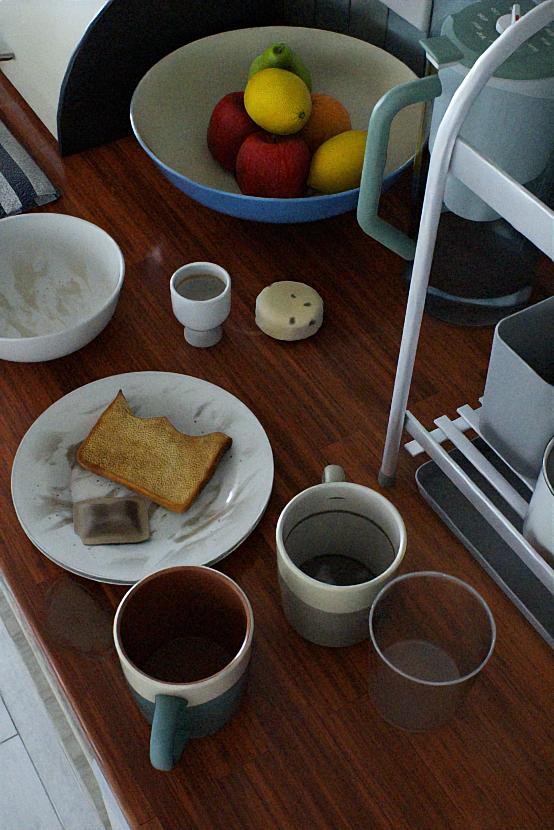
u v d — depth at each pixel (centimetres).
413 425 74.8
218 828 63.8
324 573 75.0
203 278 89.5
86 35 99.8
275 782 65.7
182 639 71.4
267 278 96.3
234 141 99.6
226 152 100.8
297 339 90.3
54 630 72.4
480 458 76.3
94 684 69.9
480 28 76.0
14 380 87.7
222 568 75.9
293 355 90.0
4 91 115.7
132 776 65.9
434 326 92.5
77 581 75.1
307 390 87.4
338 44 106.6
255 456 79.7
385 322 92.8
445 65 74.8
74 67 101.3
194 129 104.8
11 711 163.0
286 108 93.8
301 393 87.1
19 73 111.6
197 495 78.1
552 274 97.2
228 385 87.6
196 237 100.0
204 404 83.2
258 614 73.5
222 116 99.5
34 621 72.9
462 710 69.0
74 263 93.4
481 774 66.3
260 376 88.3
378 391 87.4
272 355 89.9
